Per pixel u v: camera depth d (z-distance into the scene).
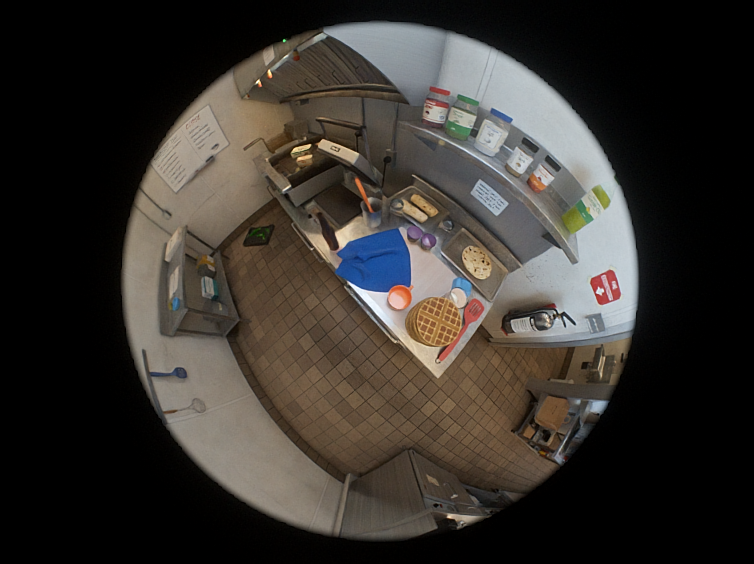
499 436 0.972
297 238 1.777
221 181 1.044
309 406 1.146
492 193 0.543
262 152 1.207
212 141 0.592
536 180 0.268
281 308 1.471
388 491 0.488
